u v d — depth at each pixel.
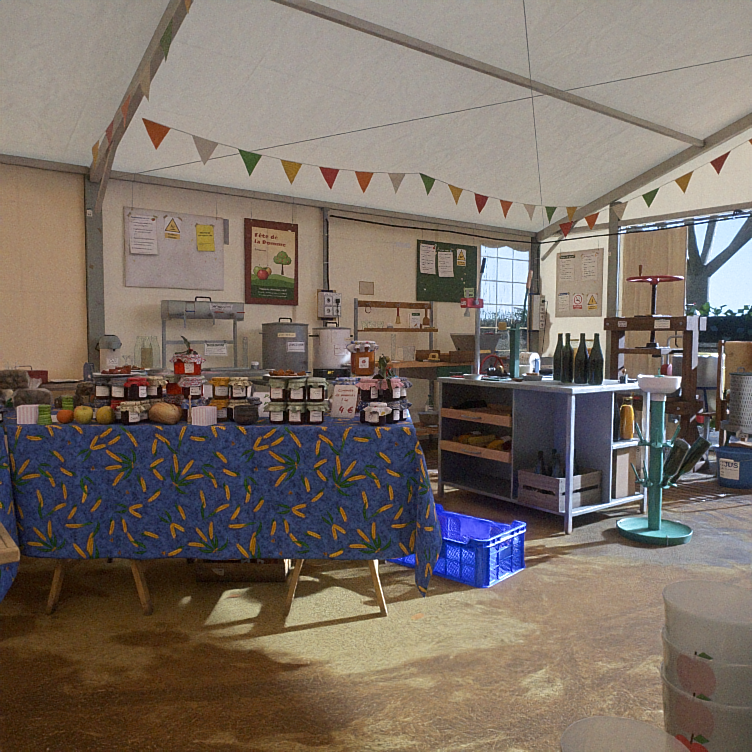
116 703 2.006
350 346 3.023
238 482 2.510
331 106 4.660
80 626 2.529
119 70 3.959
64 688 2.089
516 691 2.086
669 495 4.656
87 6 3.448
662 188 6.673
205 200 5.440
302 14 3.788
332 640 2.426
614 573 3.122
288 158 5.226
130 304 5.128
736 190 6.114
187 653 2.321
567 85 4.992
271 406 2.555
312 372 6.157
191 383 2.608
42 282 4.753
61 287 4.826
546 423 4.190
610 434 3.918
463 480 4.538
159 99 4.279
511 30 4.232
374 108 4.779
